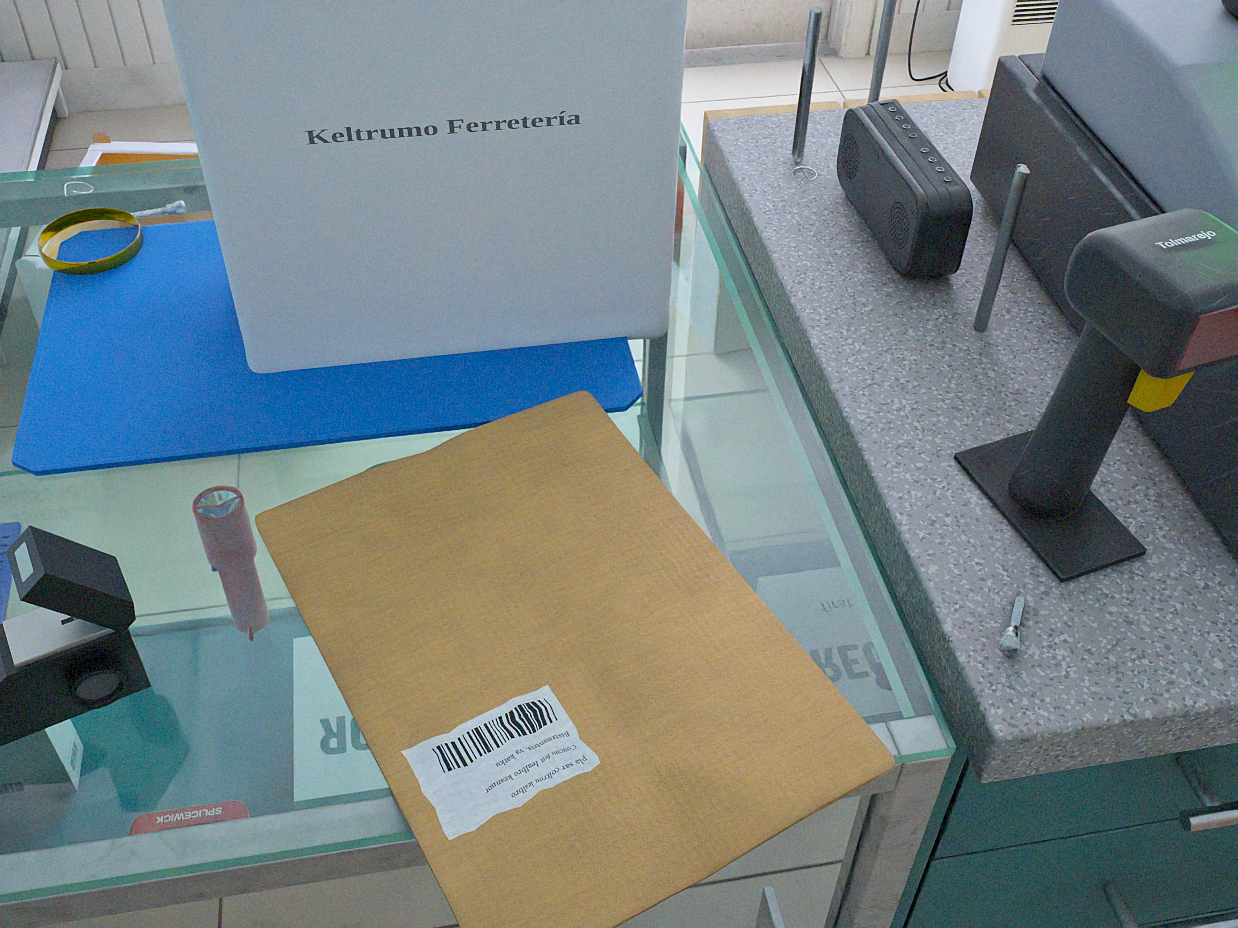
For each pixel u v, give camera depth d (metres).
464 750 0.584
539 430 0.737
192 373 0.775
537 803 0.566
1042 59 0.875
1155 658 0.636
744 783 0.574
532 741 0.588
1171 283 0.541
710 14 3.096
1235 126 0.688
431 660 0.620
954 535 0.694
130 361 0.782
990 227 0.913
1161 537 0.696
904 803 0.626
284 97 0.658
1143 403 0.605
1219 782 0.764
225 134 0.665
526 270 0.760
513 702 0.603
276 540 0.677
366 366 0.782
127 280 0.842
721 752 0.585
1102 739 0.618
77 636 0.575
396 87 0.665
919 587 0.676
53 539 0.563
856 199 0.914
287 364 0.775
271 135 0.671
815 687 0.614
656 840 0.558
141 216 0.899
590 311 0.791
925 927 0.832
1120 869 0.825
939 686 0.664
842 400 0.774
